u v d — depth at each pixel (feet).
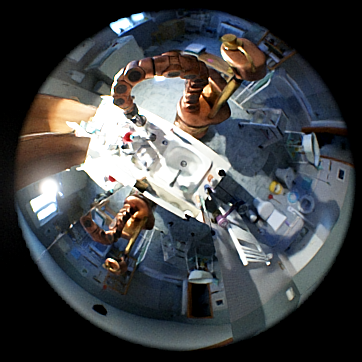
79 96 1.873
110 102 2.236
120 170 2.281
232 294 0.738
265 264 1.830
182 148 2.918
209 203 4.354
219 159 2.809
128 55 1.833
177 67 0.570
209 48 2.801
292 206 3.923
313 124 2.441
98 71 1.587
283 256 2.580
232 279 1.085
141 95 4.446
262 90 3.828
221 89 1.453
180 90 4.396
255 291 0.760
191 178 3.092
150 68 0.521
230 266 1.424
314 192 2.396
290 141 4.108
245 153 5.379
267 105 4.202
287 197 4.578
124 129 2.579
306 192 3.084
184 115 2.444
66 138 0.871
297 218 3.125
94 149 2.108
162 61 0.479
